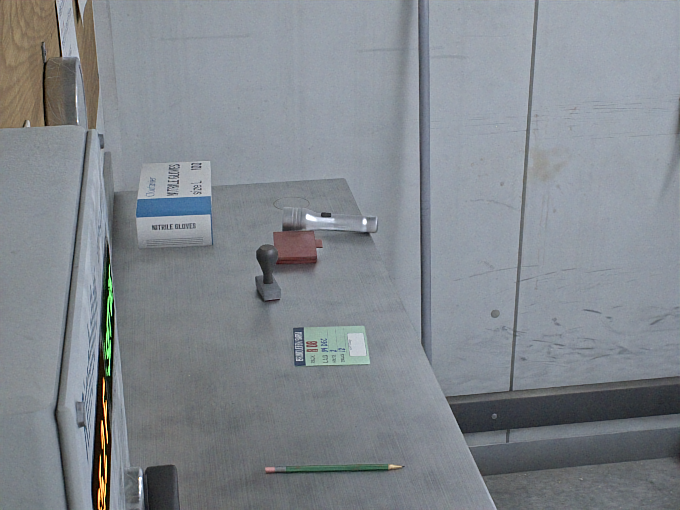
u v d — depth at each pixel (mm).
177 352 1653
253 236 2021
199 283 1854
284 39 2385
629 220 2684
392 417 1498
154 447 1439
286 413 1508
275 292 1790
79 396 347
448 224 2615
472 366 2779
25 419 327
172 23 2336
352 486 1364
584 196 2640
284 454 1424
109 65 2341
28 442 329
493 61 2475
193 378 1588
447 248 2640
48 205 460
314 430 1472
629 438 2935
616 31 2491
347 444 1443
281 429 1474
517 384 2820
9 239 430
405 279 2655
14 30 858
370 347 1665
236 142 2459
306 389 1561
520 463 2913
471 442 2868
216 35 2360
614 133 2588
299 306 1781
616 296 2762
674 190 2670
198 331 1710
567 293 2737
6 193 472
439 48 2445
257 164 2486
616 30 2490
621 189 2648
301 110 2453
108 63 2337
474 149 2551
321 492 1354
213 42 2365
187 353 1651
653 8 2483
